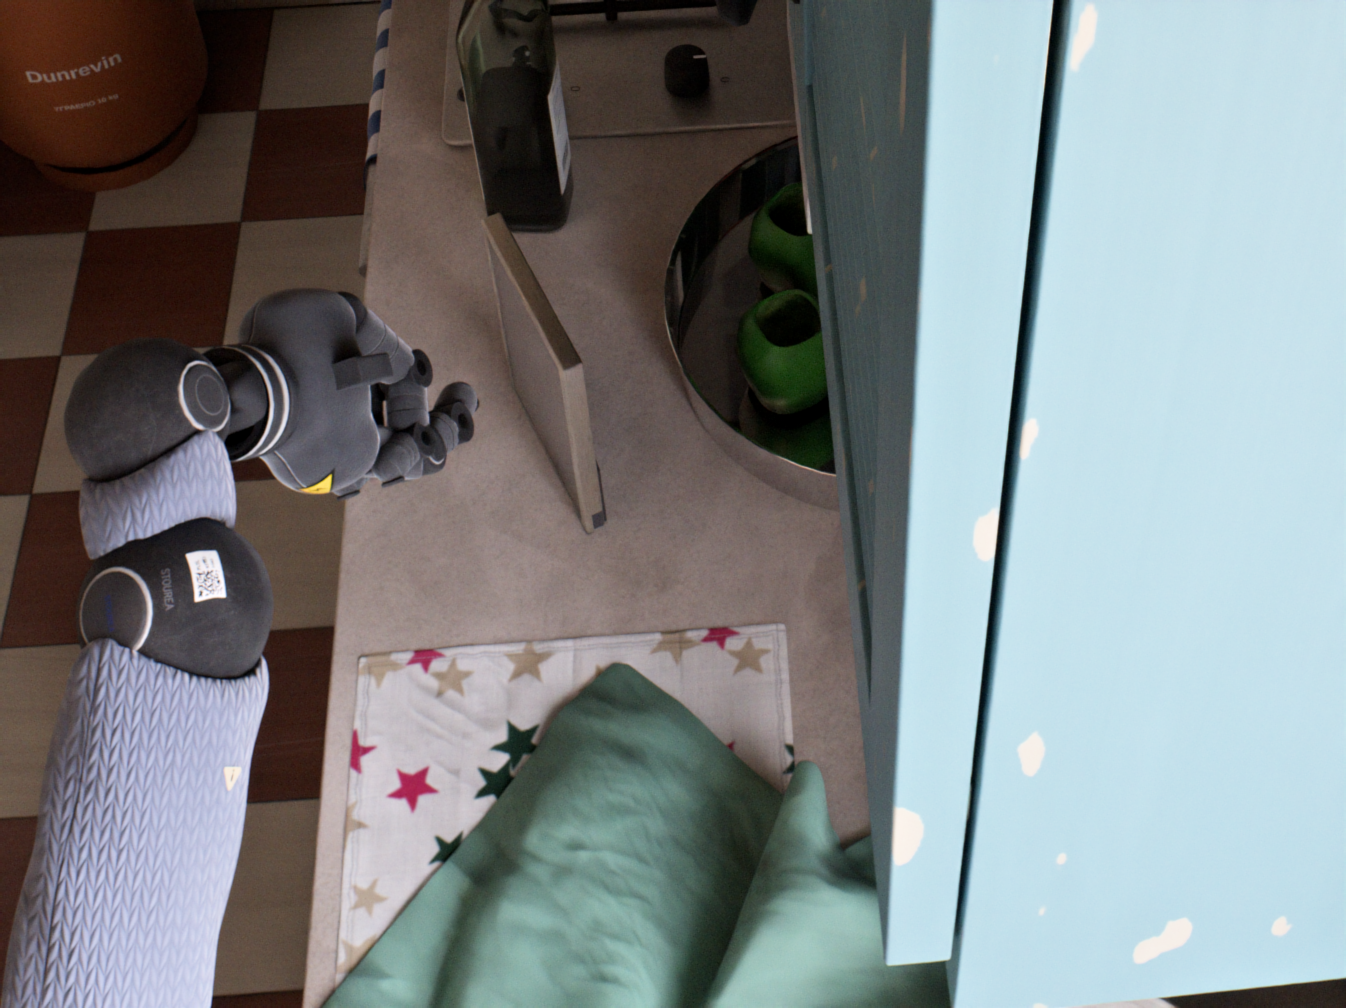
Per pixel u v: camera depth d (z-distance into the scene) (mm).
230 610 939
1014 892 573
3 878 2091
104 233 2708
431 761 1258
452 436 1212
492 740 1268
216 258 2680
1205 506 437
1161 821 548
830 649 1315
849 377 661
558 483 1402
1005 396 404
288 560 2364
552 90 1472
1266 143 356
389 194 1586
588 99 1650
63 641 2286
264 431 1045
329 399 1085
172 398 969
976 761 527
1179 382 404
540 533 1374
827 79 686
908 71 370
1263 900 594
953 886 569
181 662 926
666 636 1320
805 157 822
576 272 1533
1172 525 442
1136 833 552
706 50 1690
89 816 898
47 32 2507
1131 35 334
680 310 1502
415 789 1244
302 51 2951
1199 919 600
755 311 1409
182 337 2589
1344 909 606
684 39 1699
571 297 1516
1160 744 515
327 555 2369
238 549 962
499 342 1487
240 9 3210
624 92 1656
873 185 510
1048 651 476
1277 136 355
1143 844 558
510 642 1317
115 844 893
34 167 2789
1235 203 367
